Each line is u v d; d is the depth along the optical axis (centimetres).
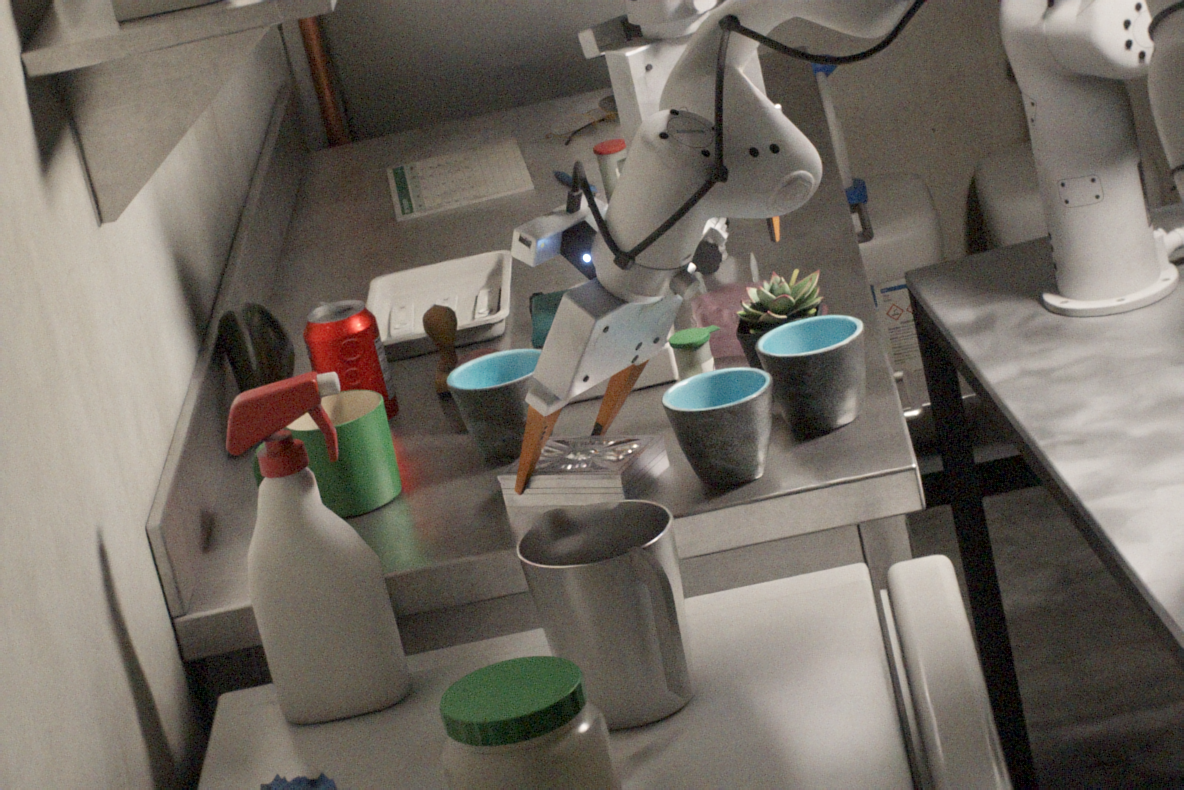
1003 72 503.9
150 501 278.1
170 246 310.6
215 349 314.3
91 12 272.6
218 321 320.8
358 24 418.5
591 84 413.5
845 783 234.9
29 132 261.7
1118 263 319.2
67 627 240.6
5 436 234.2
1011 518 491.0
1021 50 315.3
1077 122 314.9
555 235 271.9
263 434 256.9
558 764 247.5
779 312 290.8
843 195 342.3
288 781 243.6
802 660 254.8
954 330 324.8
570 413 300.6
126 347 281.4
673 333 311.0
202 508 292.0
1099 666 440.5
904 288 479.6
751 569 276.5
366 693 261.9
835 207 339.1
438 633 278.2
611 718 250.1
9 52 260.6
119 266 285.5
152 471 281.4
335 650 260.6
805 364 279.6
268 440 257.6
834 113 460.0
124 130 278.0
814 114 371.6
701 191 260.4
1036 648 449.5
